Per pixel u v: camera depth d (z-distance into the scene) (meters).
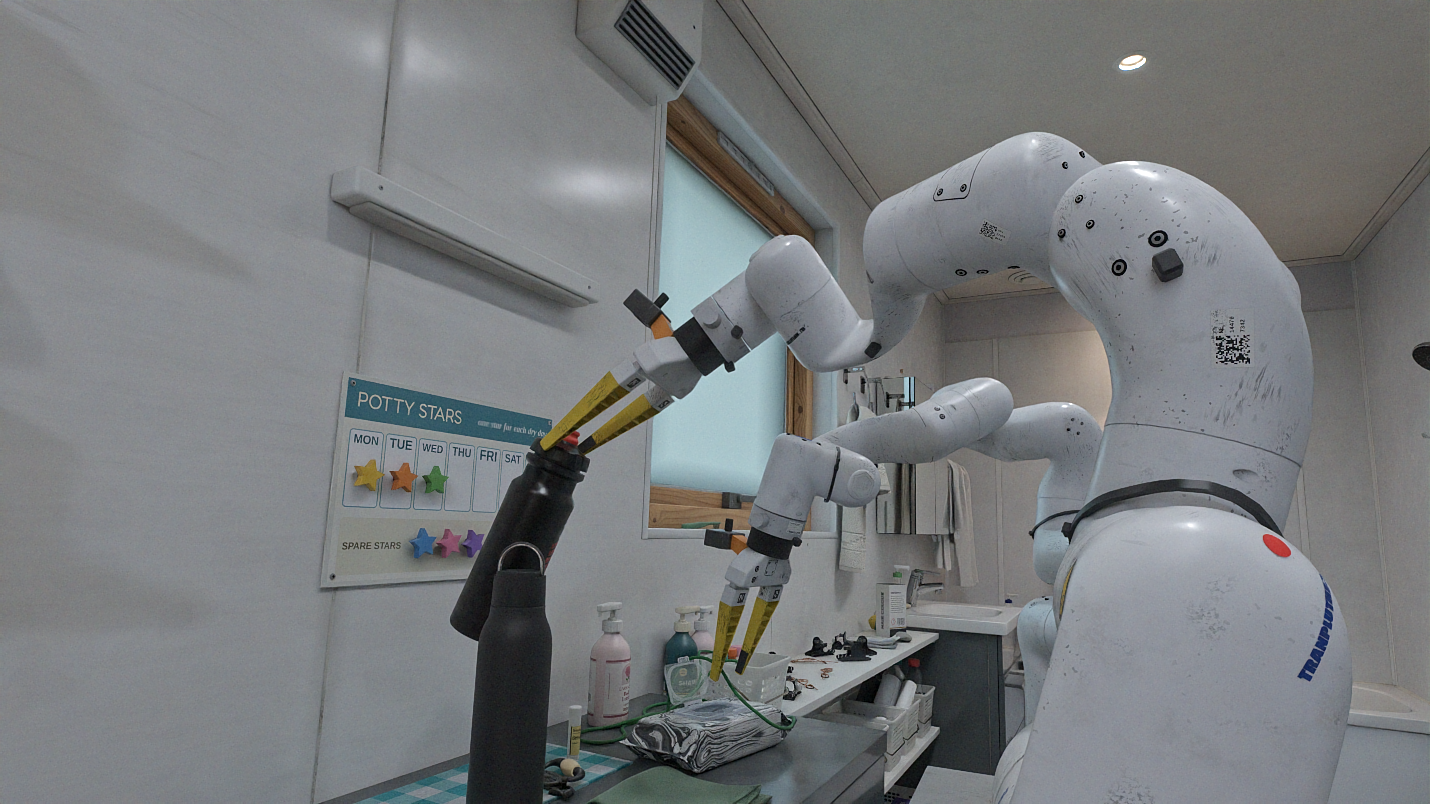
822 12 1.762
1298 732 0.251
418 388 0.921
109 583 0.633
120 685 0.637
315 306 0.809
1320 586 0.263
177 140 0.695
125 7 0.662
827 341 0.708
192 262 0.702
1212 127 2.198
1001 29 1.801
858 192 2.657
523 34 1.125
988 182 0.489
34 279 0.597
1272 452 0.332
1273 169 2.434
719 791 0.827
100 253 0.638
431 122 0.962
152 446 0.666
